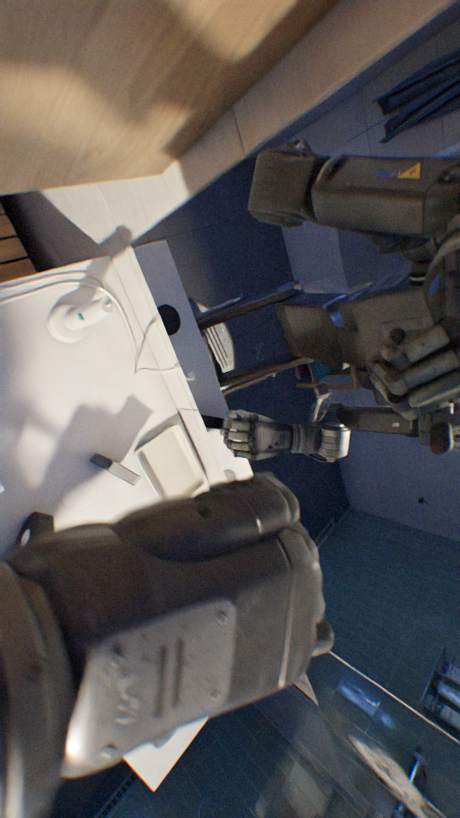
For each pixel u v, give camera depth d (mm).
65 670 72
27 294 533
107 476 647
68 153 298
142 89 250
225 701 104
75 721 78
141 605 87
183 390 678
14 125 236
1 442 531
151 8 184
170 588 93
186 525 102
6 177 299
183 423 754
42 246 818
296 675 120
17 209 813
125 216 531
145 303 616
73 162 317
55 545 89
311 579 118
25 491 558
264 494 119
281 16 229
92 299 603
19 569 83
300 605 116
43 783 64
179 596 93
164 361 673
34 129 248
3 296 517
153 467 706
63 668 72
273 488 123
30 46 179
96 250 645
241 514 110
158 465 713
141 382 677
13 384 535
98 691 78
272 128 312
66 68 203
